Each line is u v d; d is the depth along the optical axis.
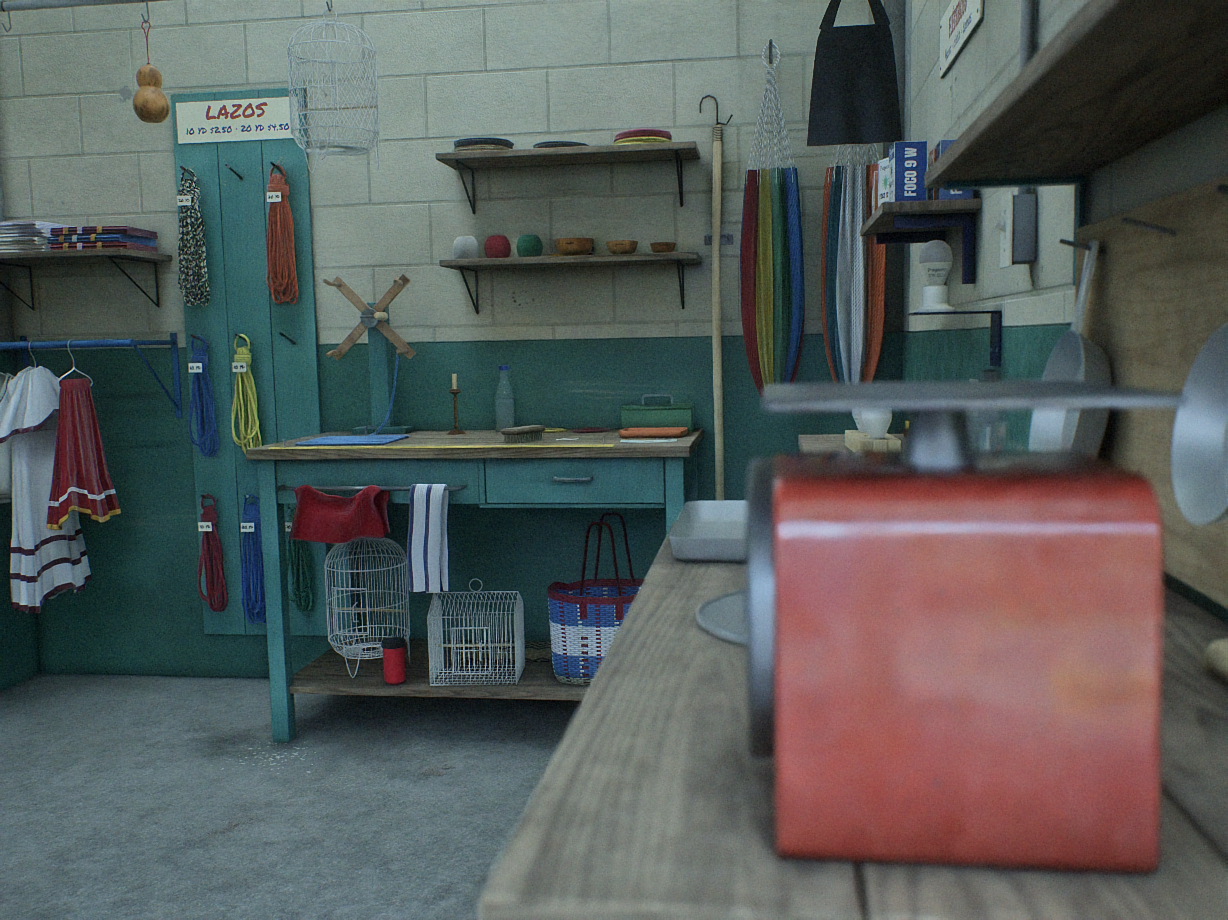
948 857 0.533
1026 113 1.005
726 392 3.512
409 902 2.270
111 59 3.668
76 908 2.274
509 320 3.582
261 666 3.833
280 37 3.583
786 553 0.535
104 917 2.235
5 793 2.877
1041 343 1.679
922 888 0.519
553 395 3.589
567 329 3.559
